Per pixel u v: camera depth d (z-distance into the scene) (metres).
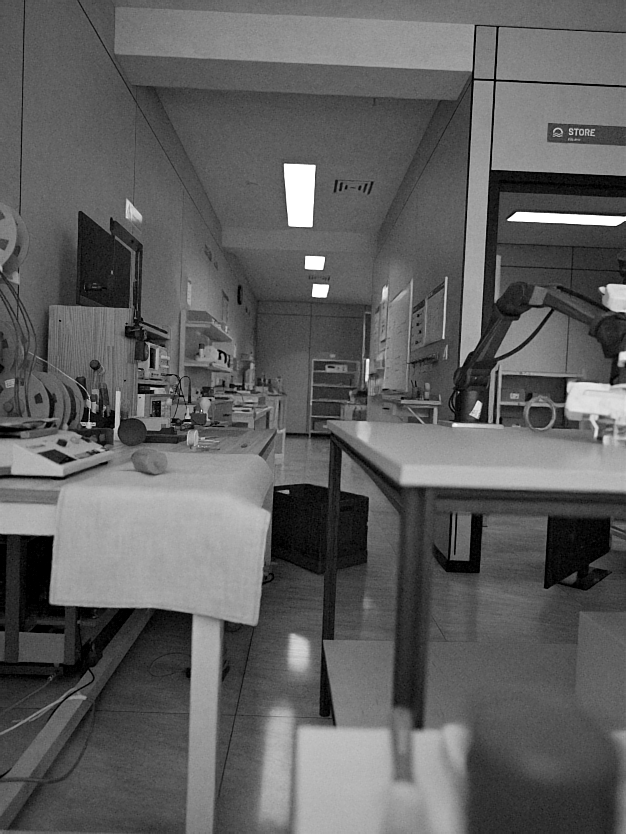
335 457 1.615
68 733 1.411
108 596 0.974
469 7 2.828
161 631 2.164
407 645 0.640
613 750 0.190
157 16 2.934
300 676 1.863
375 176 5.052
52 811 1.232
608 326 1.157
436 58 2.959
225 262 7.205
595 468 0.668
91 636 1.780
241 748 1.476
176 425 2.644
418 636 0.641
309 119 4.050
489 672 1.469
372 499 5.105
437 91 3.171
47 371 2.327
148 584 0.982
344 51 2.952
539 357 7.080
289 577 2.857
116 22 2.932
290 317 12.214
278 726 1.580
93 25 2.661
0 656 1.640
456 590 2.764
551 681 1.435
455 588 2.793
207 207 5.792
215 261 6.394
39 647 1.640
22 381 1.528
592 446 1.020
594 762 0.184
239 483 1.128
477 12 2.862
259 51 2.946
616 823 0.184
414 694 0.646
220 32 2.940
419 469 0.623
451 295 3.213
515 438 1.155
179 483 1.088
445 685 1.393
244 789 1.325
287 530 3.124
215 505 0.975
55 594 0.969
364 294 10.962
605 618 1.197
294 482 5.893
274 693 1.752
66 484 0.997
